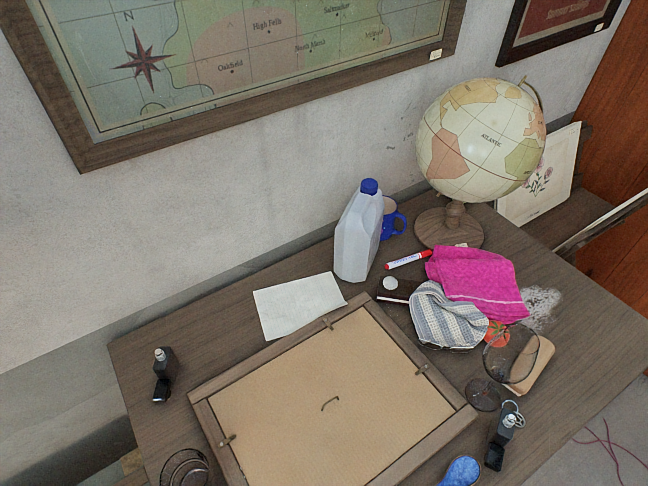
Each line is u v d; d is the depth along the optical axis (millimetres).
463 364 896
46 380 950
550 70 1312
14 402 938
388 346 911
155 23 614
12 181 647
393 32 867
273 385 851
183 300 1036
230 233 980
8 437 998
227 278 1076
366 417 806
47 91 581
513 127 813
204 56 683
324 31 776
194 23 642
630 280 1677
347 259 986
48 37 555
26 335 842
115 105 654
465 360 902
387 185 1213
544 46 1181
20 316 806
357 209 913
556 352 915
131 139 696
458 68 1062
